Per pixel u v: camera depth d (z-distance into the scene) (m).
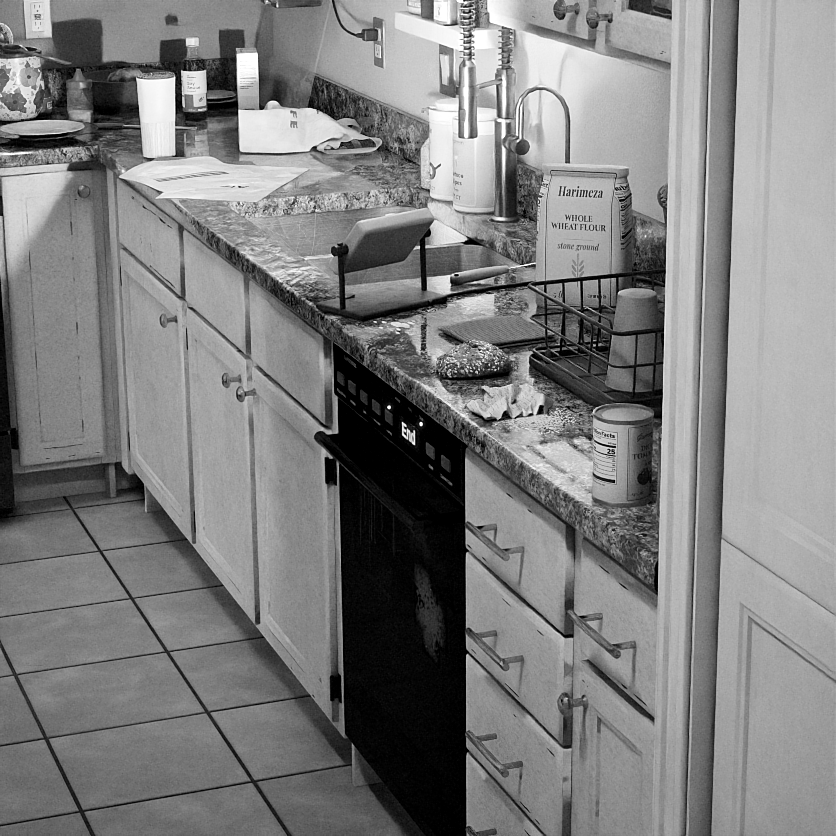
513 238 4.140
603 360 3.030
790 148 2.157
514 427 2.999
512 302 3.668
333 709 3.930
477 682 3.179
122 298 5.194
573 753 2.914
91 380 5.356
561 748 2.917
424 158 4.578
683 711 2.447
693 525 2.383
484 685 3.153
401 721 3.589
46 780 3.998
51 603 4.826
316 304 3.636
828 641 2.181
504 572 3.027
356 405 3.605
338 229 4.596
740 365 2.290
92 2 5.691
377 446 3.545
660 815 2.520
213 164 4.855
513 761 3.077
